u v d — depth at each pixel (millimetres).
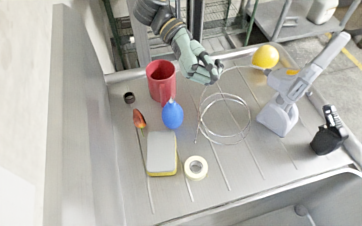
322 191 693
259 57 716
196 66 479
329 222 712
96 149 395
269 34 1920
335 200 667
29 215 239
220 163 578
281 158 588
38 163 293
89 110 412
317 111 672
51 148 323
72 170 315
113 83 724
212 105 681
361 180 565
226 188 543
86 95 417
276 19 2041
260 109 674
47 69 400
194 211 514
